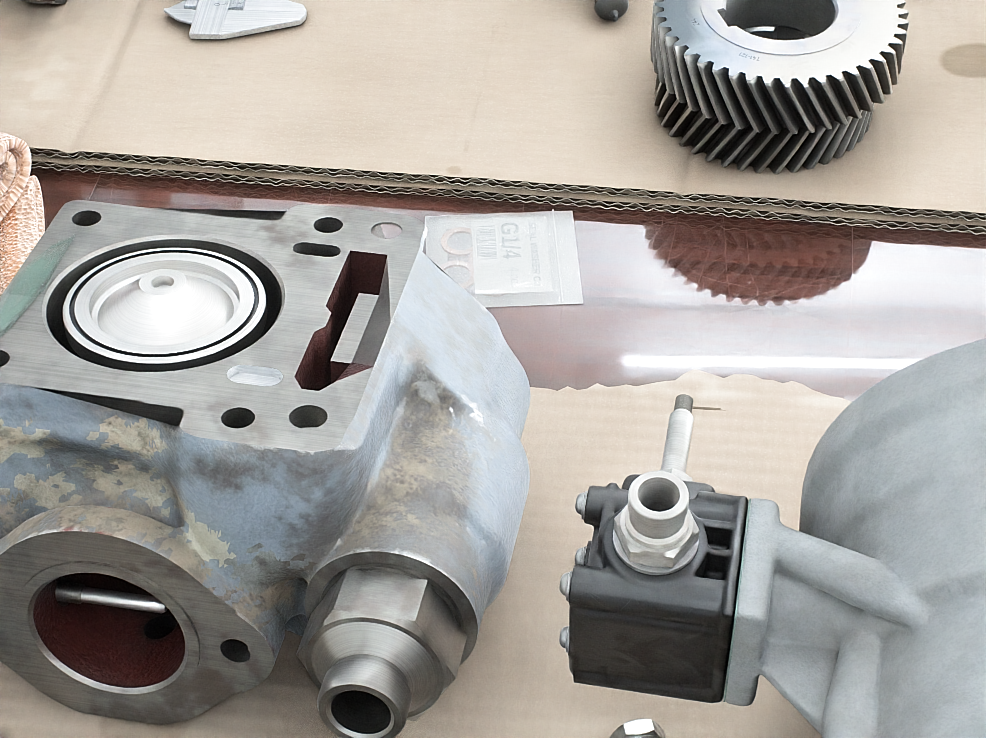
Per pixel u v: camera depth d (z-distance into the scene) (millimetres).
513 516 657
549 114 899
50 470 643
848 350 802
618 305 823
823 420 768
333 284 669
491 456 657
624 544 556
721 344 805
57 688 666
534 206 870
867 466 574
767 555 560
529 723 668
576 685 679
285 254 684
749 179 863
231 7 953
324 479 601
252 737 665
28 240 840
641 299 825
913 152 876
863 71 831
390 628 596
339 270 676
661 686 584
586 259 844
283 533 616
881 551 557
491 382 682
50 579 631
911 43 935
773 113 835
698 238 853
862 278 833
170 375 625
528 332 812
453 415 658
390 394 642
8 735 667
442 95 910
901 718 525
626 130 890
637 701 674
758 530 565
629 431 765
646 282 833
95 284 668
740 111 839
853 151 877
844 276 834
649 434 764
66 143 890
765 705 672
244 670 642
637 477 550
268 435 600
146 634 687
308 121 897
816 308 820
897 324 813
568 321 816
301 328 647
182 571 619
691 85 847
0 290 819
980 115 894
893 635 547
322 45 940
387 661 596
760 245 849
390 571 612
